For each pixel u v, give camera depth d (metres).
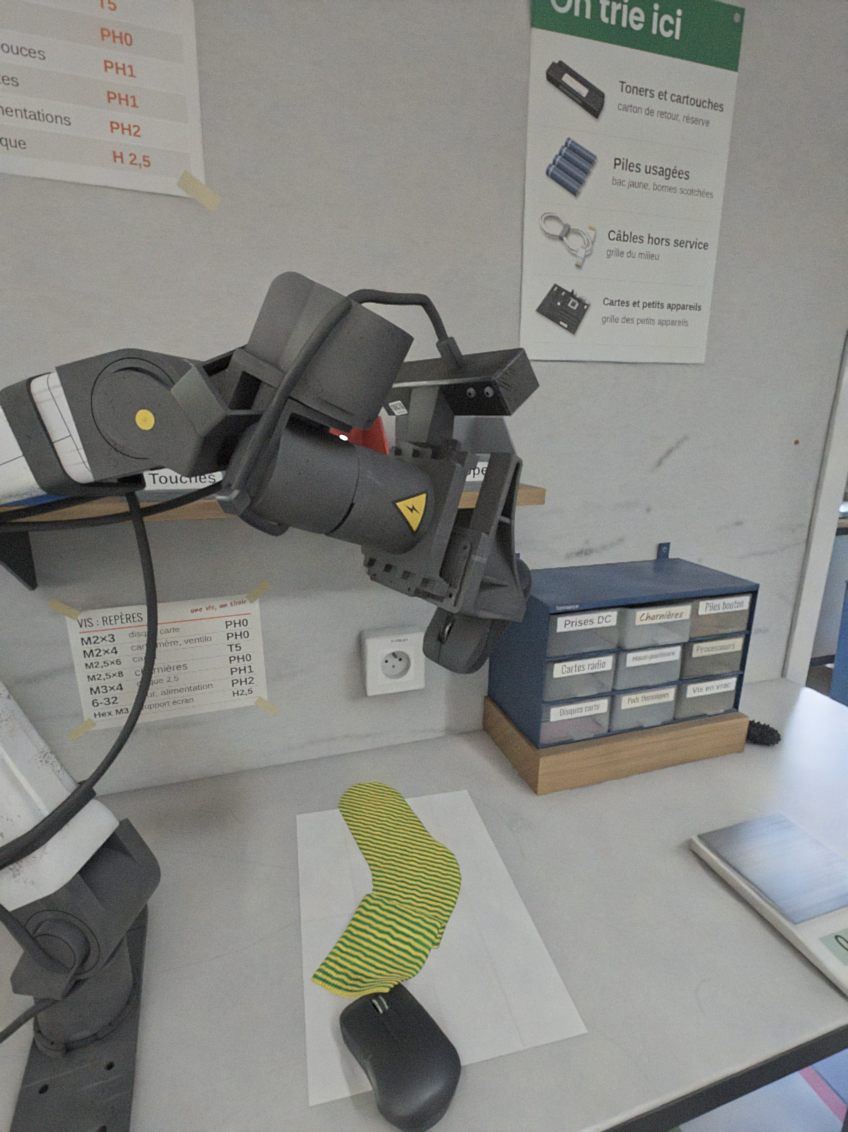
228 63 0.561
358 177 0.621
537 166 0.675
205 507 0.514
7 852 0.354
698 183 0.744
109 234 0.565
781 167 0.779
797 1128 0.647
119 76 0.535
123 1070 0.396
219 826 0.645
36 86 0.518
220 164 0.579
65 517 0.481
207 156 0.574
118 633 0.658
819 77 0.764
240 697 0.723
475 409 0.332
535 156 0.671
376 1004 0.424
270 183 0.597
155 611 0.361
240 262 0.606
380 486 0.314
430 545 0.335
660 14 0.676
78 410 0.281
